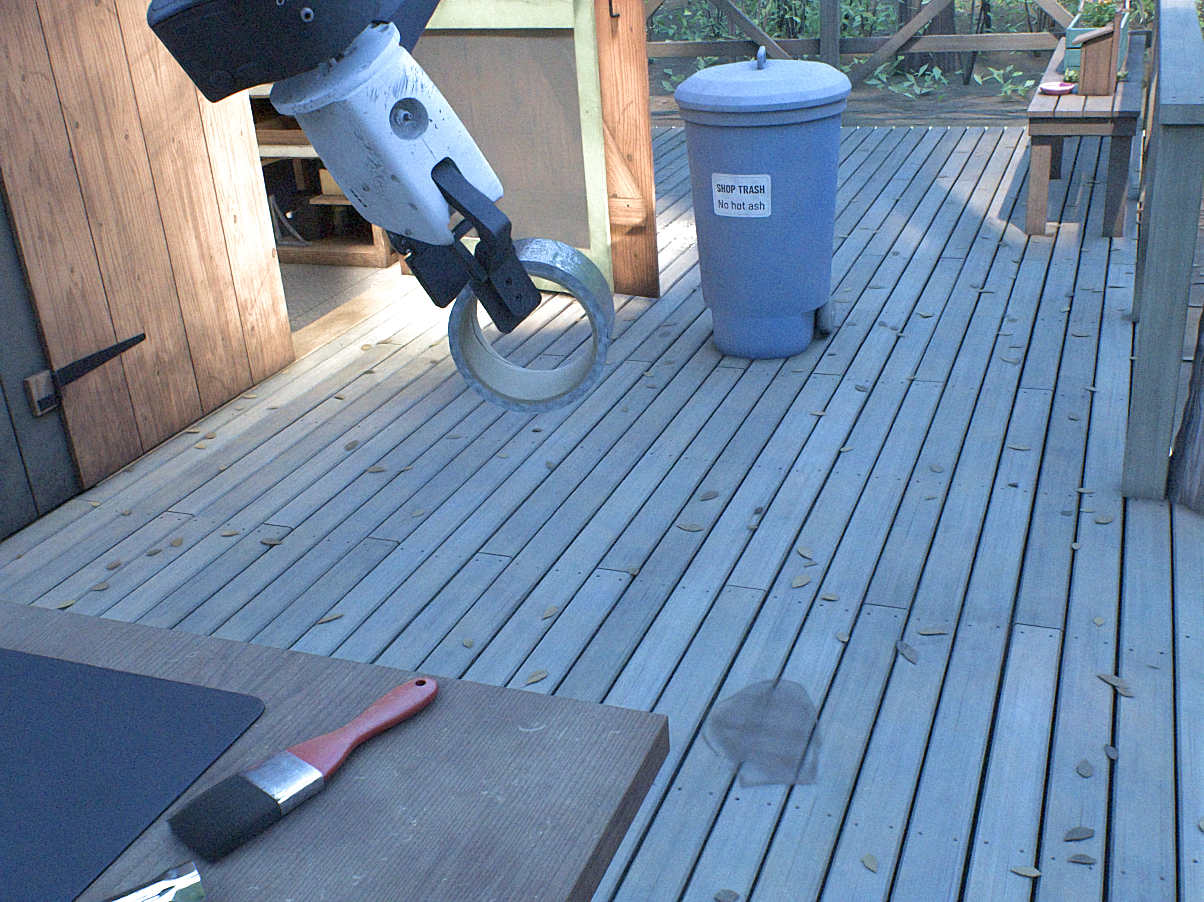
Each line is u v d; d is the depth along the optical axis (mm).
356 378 3916
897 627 2452
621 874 1910
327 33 616
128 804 904
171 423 3546
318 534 2974
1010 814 1960
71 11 3082
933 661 2340
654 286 4353
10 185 2960
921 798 2007
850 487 3004
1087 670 2282
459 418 3555
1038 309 4173
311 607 2673
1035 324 3931
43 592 2820
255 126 5089
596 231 4317
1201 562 2589
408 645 2515
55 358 3134
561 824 858
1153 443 2793
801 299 3728
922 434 3245
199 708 1006
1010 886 1826
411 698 977
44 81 3025
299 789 888
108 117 3224
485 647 2508
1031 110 4597
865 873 1868
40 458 3146
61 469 3213
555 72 4213
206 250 3617
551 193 4372
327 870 833
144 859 855
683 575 2717
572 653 2449
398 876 823
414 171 656
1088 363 3601
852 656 2374
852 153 6363
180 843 867
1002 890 1820
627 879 1892
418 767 924
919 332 3926
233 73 636
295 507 3113
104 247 3252
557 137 4276
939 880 1846
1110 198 4648
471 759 928
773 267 3661
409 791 900
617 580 2688
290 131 4956
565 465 3226
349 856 844
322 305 4611
